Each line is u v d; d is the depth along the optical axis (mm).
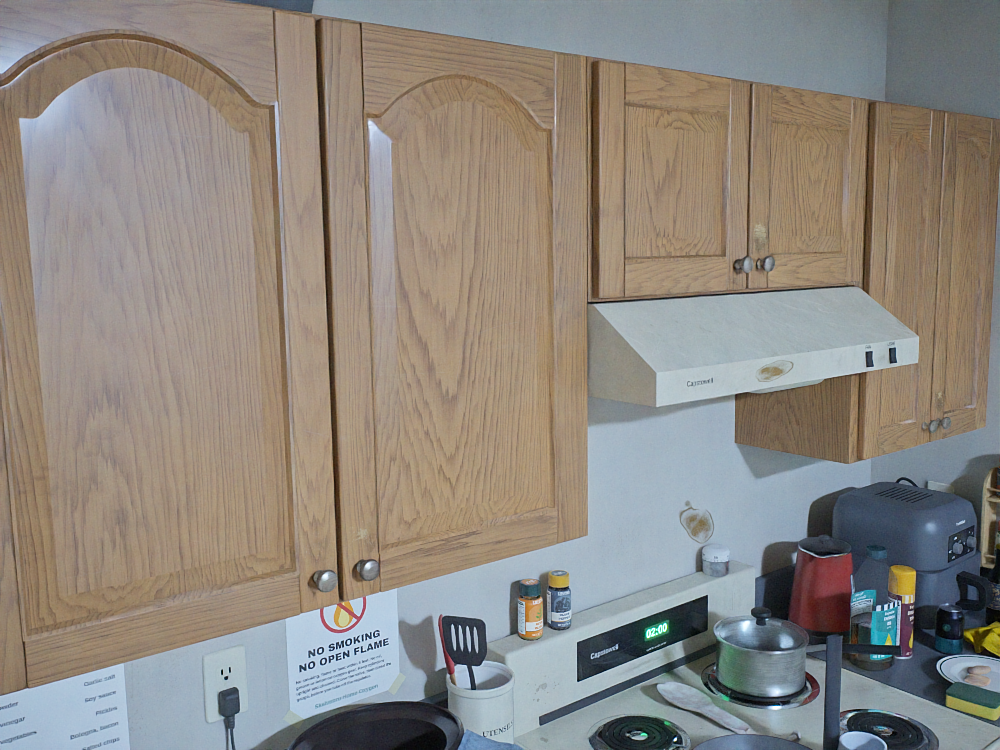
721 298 1658
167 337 1061
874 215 1928
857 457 2008
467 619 1552
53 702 1329
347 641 1620
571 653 1855
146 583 1075
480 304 1329
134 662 1396
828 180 1818
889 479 2579
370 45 1182
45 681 1015
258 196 1114
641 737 1759
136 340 1040
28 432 986
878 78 2458
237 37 1076
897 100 2459
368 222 1205
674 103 1532
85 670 1040
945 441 2444
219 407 1107
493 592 1814
